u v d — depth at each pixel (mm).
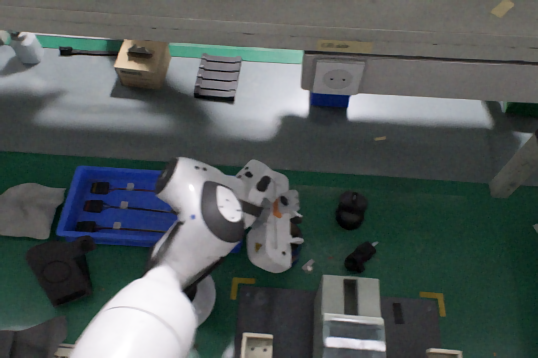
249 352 825
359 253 1052
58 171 1189
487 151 1229
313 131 1256
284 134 1251
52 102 1295
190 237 705
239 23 737
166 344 476
